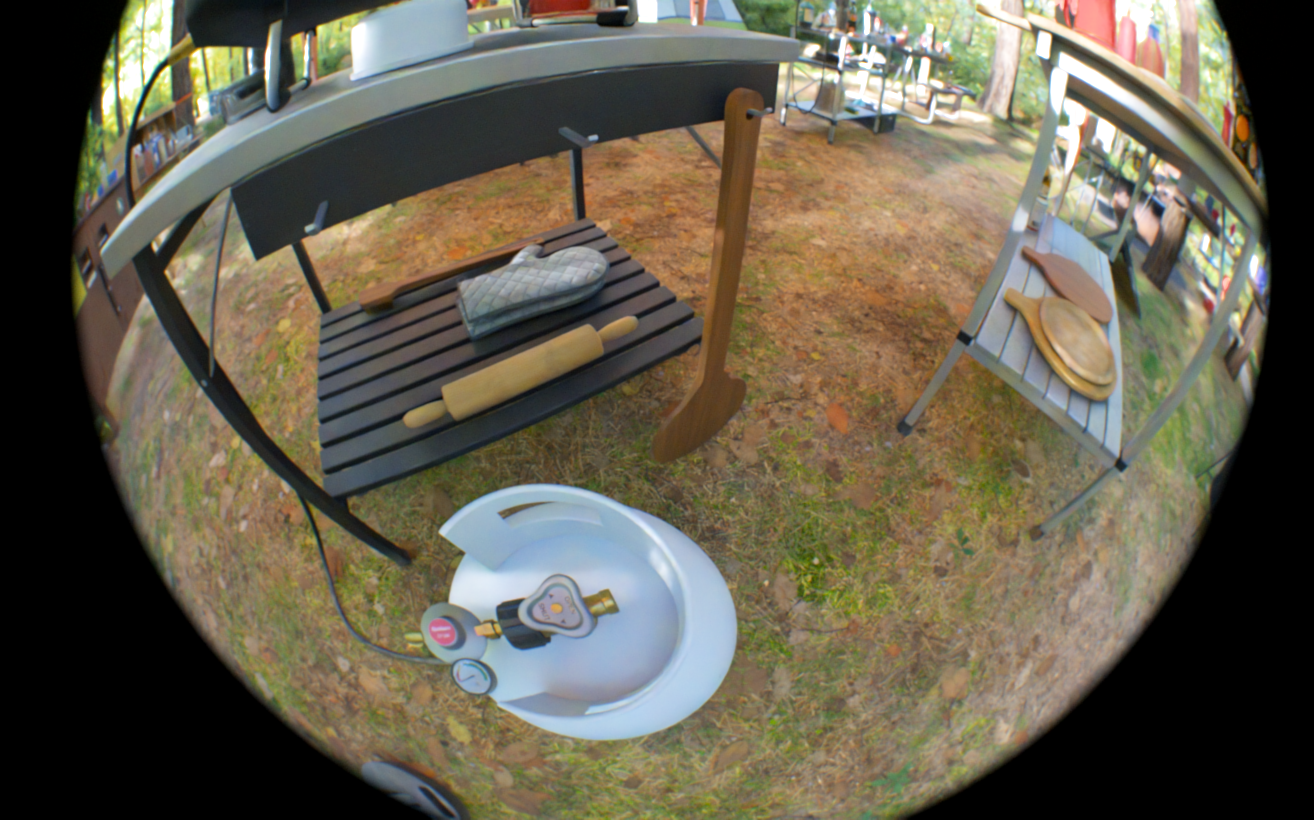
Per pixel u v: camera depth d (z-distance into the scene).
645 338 0.707
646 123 0.354
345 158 0.207
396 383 0.561
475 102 0.254
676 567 0.214
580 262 0.776
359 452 0.437
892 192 1.852
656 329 0.716
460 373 0.601
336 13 0.328
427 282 0.759
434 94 0.233
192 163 0.128
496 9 1.424
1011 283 0.717
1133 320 0.979
